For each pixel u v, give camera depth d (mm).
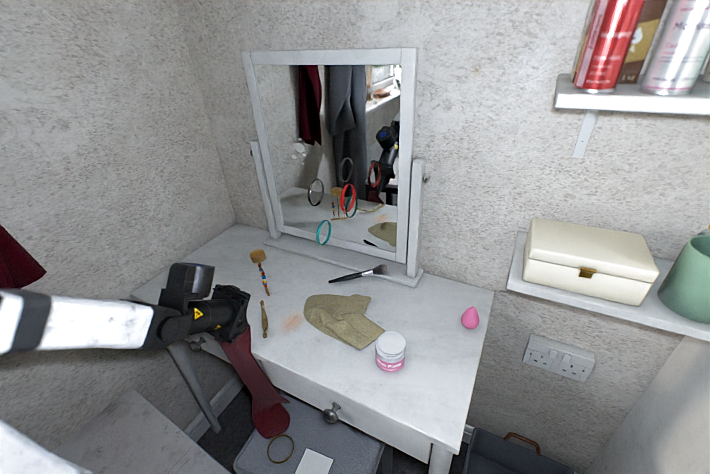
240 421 1360
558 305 811
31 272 696
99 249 851
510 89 633
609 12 394
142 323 446
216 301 615
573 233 609
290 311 828
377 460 824
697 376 622
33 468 351
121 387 985
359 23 700
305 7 736
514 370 982
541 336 877
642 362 784
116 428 603
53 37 686
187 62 954
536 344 859
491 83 643
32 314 328
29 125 682
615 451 868
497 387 1051
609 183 634
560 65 580
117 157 843
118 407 637
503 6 576
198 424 1289
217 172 1131
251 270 977
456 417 588
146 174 918
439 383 645
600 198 654
